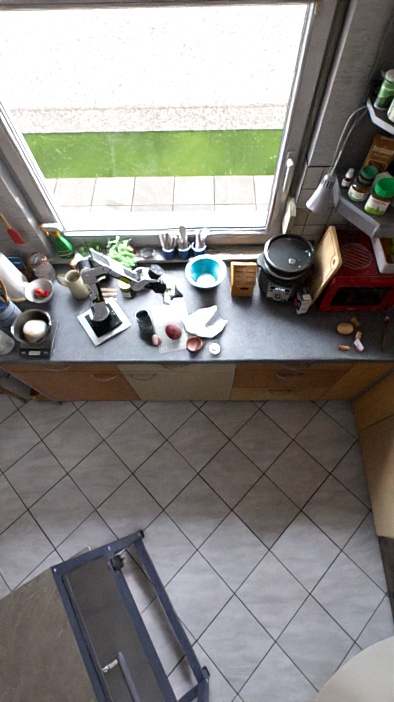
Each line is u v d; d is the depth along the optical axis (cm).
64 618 85.1
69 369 176.3
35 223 164.9
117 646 98.2
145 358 161.7
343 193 127.1
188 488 216.5
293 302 173.5
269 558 199.6
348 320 168.5
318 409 236.7
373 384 196.2
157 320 170.1
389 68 100.8
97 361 161.8
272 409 237.2
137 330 168.2
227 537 204.5
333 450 224.9
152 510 211.5
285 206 158.1
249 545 202.6
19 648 82.7
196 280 178.8
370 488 202.4
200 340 162.4
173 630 186.1
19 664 81.4
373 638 183.2
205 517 209.3
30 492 217.1
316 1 92.4
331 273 146.1
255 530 205.9
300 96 114.4
